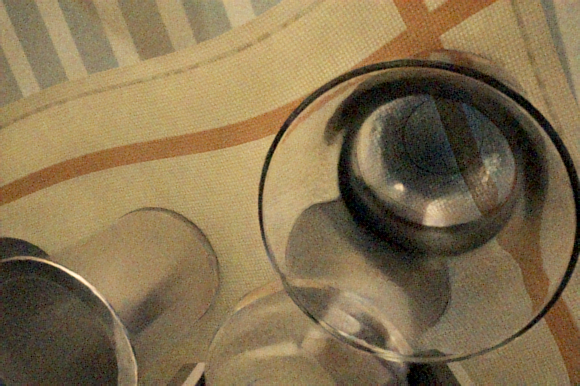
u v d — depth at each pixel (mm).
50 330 212
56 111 234
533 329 199
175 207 230
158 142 223
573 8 167
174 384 143
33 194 251
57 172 243
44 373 202
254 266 227
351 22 187
